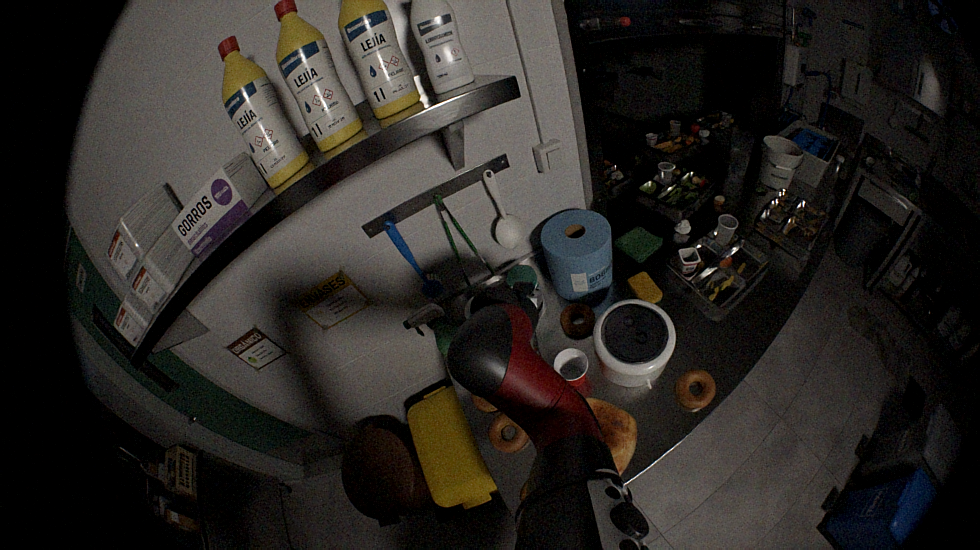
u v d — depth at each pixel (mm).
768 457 803
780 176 910
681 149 1304
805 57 1001
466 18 436
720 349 596
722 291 716
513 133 640
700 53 2265
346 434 966
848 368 879
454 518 860
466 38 462
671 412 524
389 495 621
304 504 881
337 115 311
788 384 1030
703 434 1041
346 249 576
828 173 950
